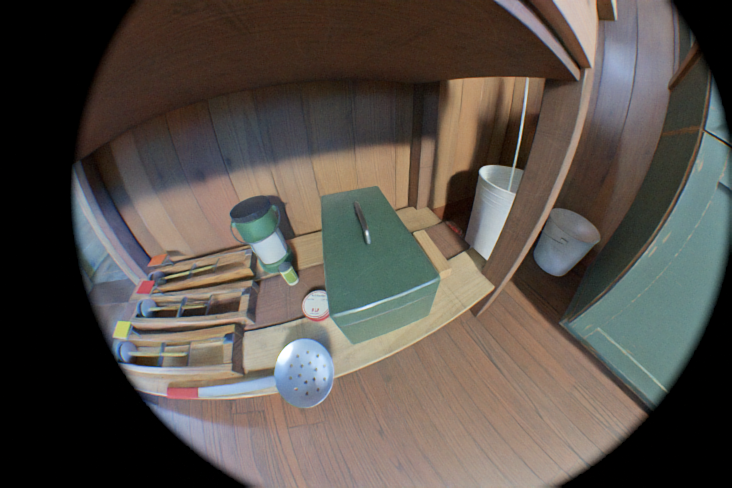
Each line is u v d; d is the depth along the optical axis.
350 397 0.267
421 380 0.315
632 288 0.179
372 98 0.486
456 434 0.187
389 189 0.676
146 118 0.140
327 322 0.301
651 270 0.145
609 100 0.383
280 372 0.186
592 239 0.492
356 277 0.249
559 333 0.363
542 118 0.219
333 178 0.545
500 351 0.361
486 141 0.828
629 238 0.269
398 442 0.178
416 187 0.650
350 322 0.212
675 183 0.117
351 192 0.491
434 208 0.862
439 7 0.077
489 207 0.550
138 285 0.179
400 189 0.702
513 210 0.308
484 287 0.383
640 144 0.317
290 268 0.352
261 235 0.333
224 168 0.358
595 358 0.245
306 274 0.403
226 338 0.189
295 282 0.369
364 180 0.605
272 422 0.163
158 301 0.179
